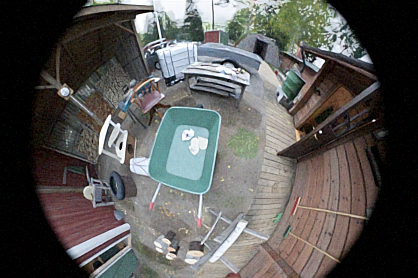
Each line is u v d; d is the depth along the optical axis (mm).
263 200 1086
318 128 355
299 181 931
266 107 1830
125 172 1218
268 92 2098
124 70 1542
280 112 1810
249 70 2623
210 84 1771
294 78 959
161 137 951
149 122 1575
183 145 1101
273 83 2426
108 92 1167
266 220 863
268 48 2764
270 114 1753
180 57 1436
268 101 1926
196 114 1060
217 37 4060
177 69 1740
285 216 700
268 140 1514
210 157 891
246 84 1147
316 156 615
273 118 1714
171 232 783
